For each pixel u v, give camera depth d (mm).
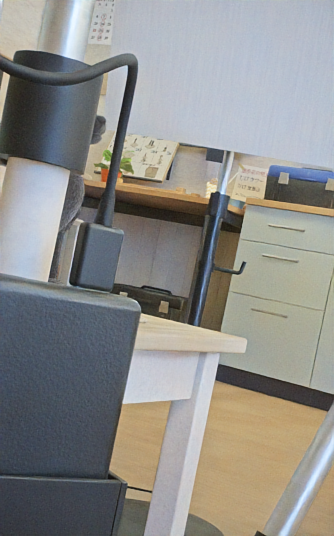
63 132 321
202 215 4440
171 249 4574
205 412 1127
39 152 318
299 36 1263
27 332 289
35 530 293
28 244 324
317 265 3654
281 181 3867
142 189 3886
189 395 1102
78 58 331
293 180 3847
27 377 291
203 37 1297
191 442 1106
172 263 4562
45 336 293
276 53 1278
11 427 290
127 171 4613
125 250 4714
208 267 1475
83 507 302
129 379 960
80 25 330
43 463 297
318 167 4225
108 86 1357
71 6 327
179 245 4553
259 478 2062
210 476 1974
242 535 1568
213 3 1279
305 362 3636
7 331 286
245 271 3812
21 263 324
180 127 1347
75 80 245
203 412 1122
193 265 4500
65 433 300
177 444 1110
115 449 2047
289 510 552
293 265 3706
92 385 304
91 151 4894
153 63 1328
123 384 311
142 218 4682
